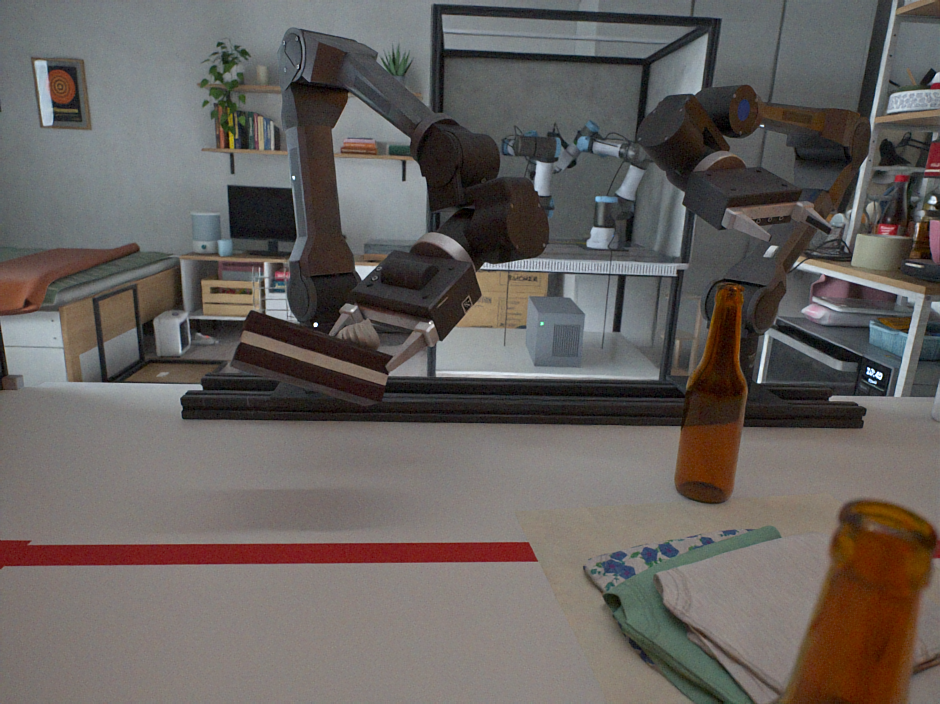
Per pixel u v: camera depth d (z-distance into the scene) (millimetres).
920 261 1390
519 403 855
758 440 842
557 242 3284
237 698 402
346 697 406
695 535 577
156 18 3834
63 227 4143
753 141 3511
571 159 2822
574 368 2908
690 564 497
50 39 3848
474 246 599
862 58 3412
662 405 870
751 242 3659
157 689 406
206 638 451
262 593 501
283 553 554
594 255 2651
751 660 416
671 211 2895
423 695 410
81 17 3821
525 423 864
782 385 978
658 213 3084
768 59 3401
